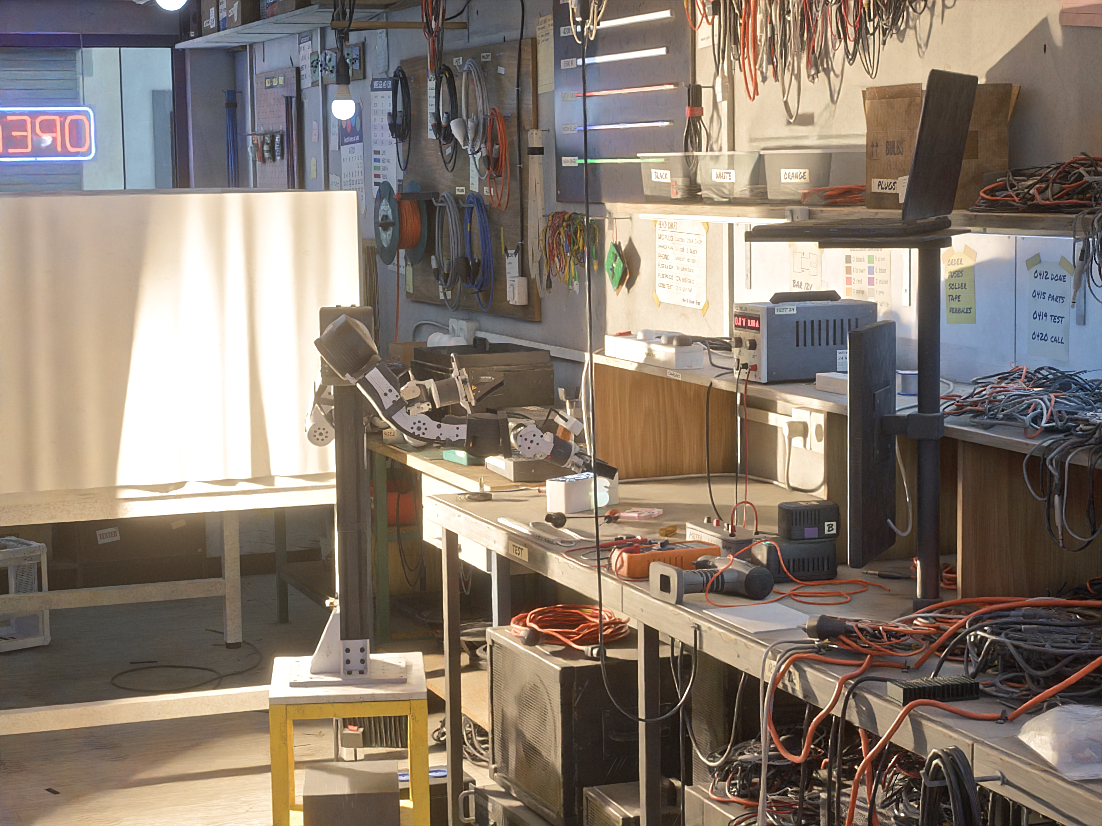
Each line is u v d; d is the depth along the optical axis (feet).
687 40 17.352
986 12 13.378
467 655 19.796
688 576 12.061
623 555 12.809
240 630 23.272
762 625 11.398
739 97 16.641
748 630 11.303
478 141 21.658
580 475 15.487
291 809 15.710
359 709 14.655
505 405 19.494
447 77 22.411
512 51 21.082
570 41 19.694
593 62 19.142
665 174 15.869
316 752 19.103
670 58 17.676
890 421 11.429
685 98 17.448
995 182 12.150
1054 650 9.522
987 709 9.637
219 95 32.417
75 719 17.768
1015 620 9.909
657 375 16.631
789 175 14.048
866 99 13.295
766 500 15.630
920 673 10.328
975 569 11.700
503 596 16.640
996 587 11.757
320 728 19.916
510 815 15.186
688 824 11.834
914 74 14.214
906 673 10.332
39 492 17.458
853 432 11.159
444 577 16.154
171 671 22.267
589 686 14.542
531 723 15.057
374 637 20.943
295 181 29.142
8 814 17.410
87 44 31.980
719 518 14.409
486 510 15.382
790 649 10.762
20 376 17.291
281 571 24.383
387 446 19.002
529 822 14.936
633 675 14.653
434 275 22.928
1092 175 11.441
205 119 32.379
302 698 14.608
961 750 8.816
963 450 11.602
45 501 17.480
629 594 12.524
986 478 11.668
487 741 18.956
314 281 17.984
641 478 16.641
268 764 18.744
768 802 11.096
